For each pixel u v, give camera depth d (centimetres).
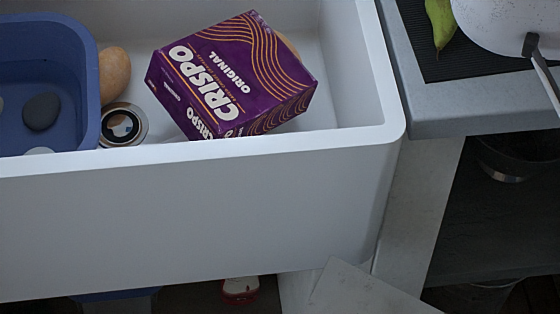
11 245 133.0
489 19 91.1
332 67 162.4
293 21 171.7
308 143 129.0
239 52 152.5
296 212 137.7
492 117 134.5
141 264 140.8
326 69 167.1
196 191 130.9
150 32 168.3
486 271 171.7
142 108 160.9
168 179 128.2
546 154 183.2
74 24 153.7
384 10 144.0
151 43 169.1
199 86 145.1
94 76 147.9
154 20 166.6
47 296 142.8
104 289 143.8
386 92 134.9
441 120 133.2
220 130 141.9
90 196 128.2
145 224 134.3
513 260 173.2
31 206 127.8
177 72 145.5
